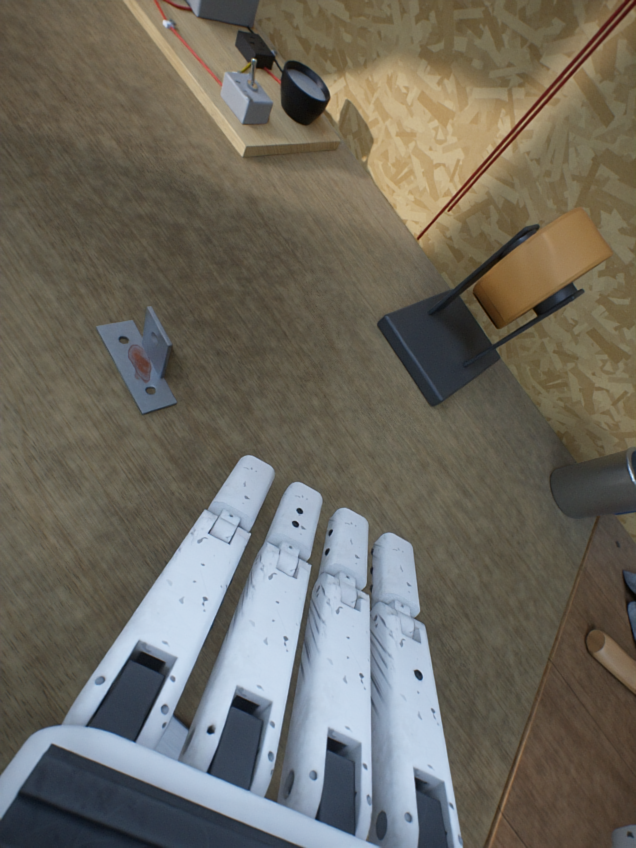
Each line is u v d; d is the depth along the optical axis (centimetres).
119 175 29.6
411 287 44.4
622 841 10.6
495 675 30.4
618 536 47.6
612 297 38.7
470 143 40.3
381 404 35.0
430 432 37.0
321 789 6.2
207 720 6.3
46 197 26.0
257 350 30.2
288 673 7.6
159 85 35.4
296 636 8.4
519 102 36.2
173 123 34.6
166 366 24.0
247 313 31.0
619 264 37.1
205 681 20.6
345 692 7.8
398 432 34.8
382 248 44.3
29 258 23.9
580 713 33.6
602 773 32.4
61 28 32.0
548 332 44.3
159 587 7.6
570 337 43.0
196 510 23.5
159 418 24.4
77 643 18.6
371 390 35.0
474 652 30.2
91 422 22.4
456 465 37.1
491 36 35.2
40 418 21.2
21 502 19.4
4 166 25.3
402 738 7.7
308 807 6.1
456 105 39.5
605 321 40.1
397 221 48.2
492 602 33.1
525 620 34.3
